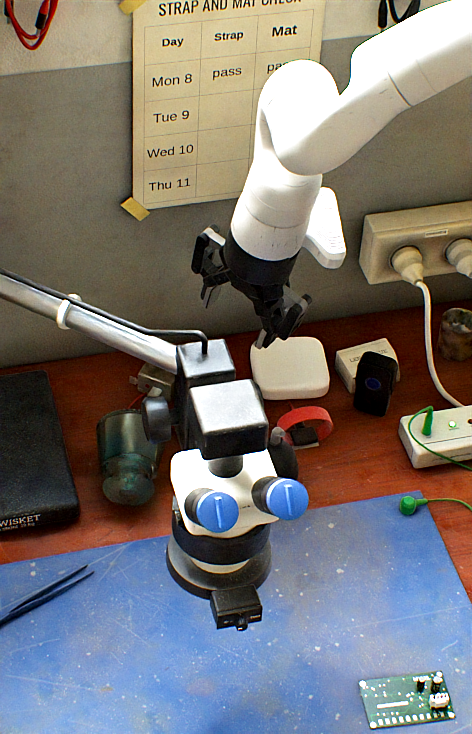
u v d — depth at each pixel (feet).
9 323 6.143
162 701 5.203
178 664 5.310
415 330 6.558
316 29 5.530
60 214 5.829
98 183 5.774
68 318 4.880
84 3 5.228
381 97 4.513
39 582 5.525
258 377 6.211
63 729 5.109
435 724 5.192
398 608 5.521
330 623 5.461
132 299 6.226
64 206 5.808
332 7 5.503
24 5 5.174
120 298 6.206
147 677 5.267
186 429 4.794
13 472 5.748
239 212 5.022
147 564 5.605
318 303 6.521
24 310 6.116
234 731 5.135
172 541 4.951
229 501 4.331
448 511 5.863
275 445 5.666
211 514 4.318
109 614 5.442
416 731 5.169
